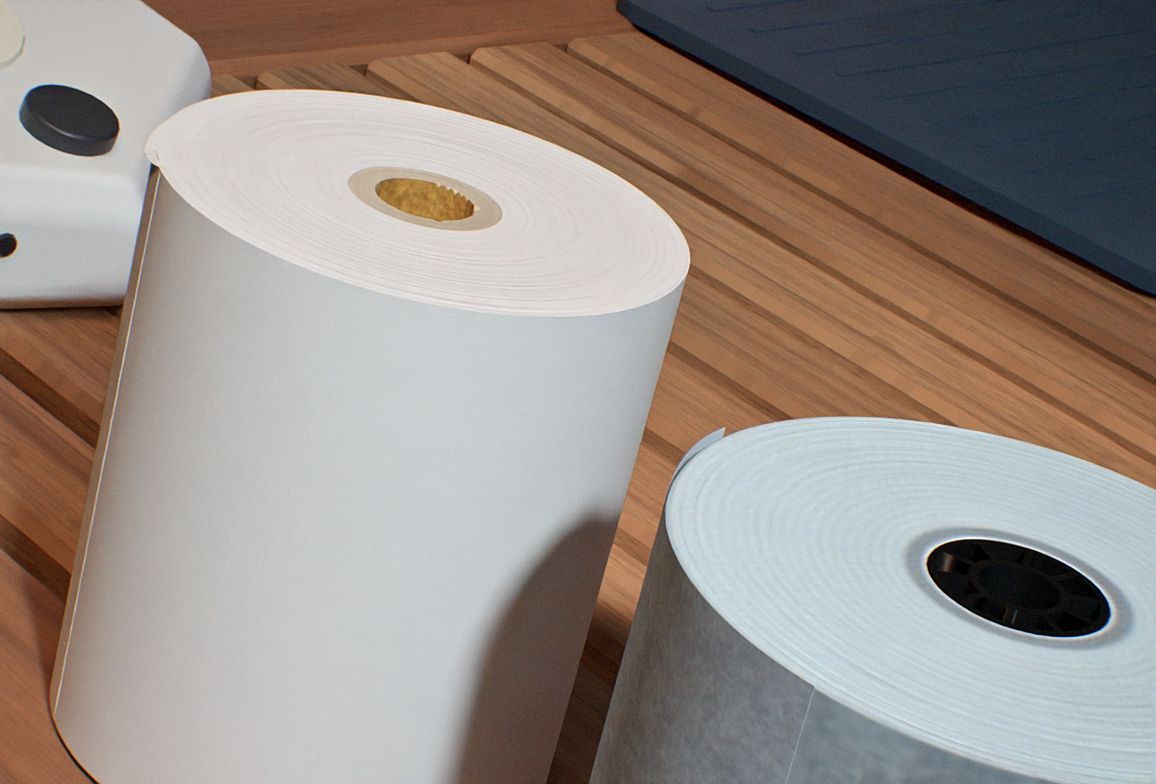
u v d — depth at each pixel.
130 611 0.374
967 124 0.689
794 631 0.295
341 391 0.349
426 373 0.348
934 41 0.742
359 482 0.354
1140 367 0.598
